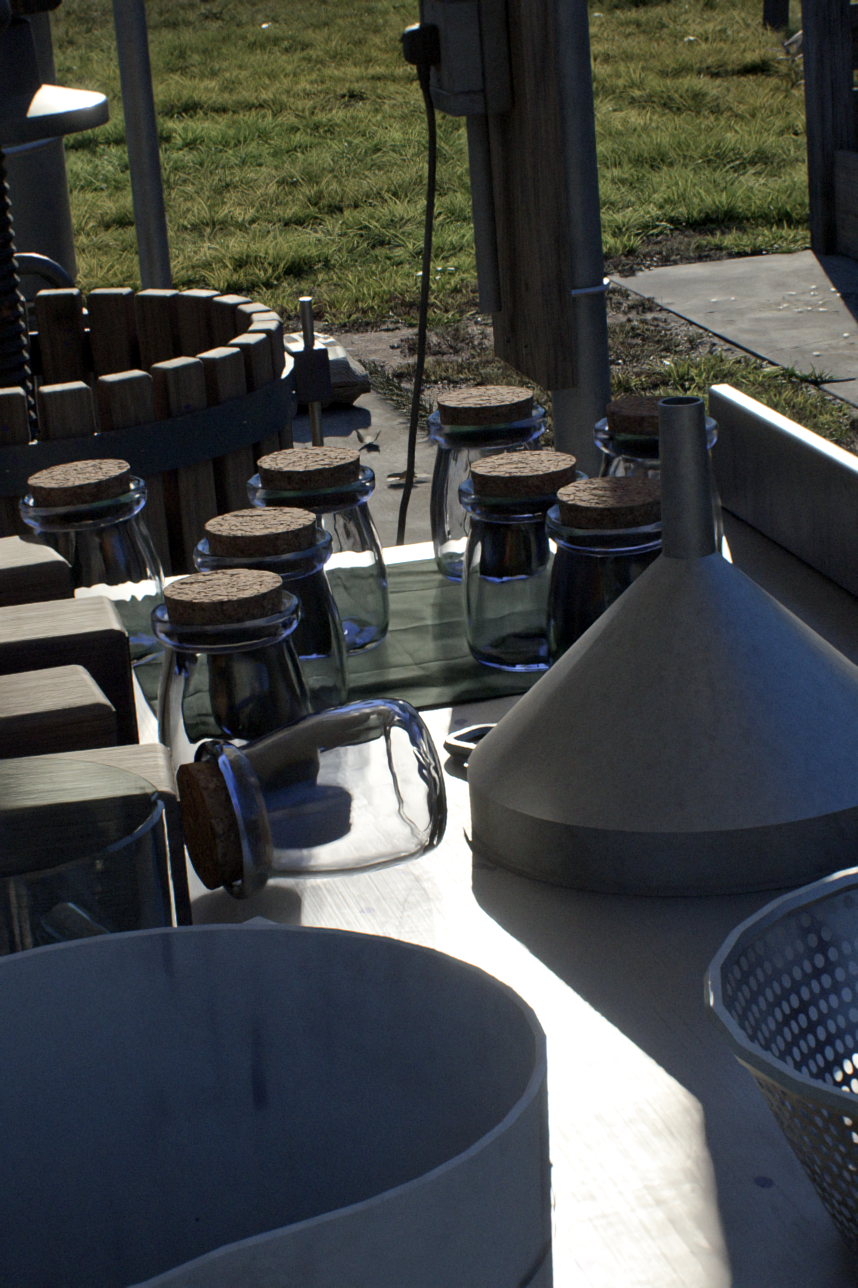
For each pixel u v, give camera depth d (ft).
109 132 33.657
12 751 3.545
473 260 24.249
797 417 18.306
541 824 3.547
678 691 3.552
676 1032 3.126
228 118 32.663
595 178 10.028
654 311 22.082
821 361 19.913
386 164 29.906
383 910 3.508
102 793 3.257
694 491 3.612
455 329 21.794
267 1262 1.519
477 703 4.217
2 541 4.332
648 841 3.479
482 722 4.136
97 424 12.802
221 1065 1.938
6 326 6.592
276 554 4.053
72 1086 1.927
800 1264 2.645
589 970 3.296
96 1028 1.924
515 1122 1.624
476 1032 1.830
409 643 4.505
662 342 20.870
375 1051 1.900
